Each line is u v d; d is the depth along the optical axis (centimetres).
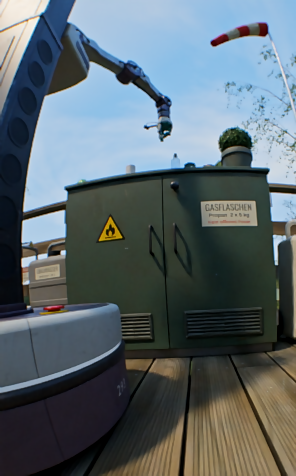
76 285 77.8
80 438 26.2
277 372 62.4
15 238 27.8
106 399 32.5
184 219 76.2
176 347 81.2
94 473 25.4
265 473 25.5
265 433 36.2
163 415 43.0
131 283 78.3
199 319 79.9
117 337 39.5
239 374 64.0
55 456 22.4
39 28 15.8
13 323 20.2
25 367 20.7
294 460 27.1
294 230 122.0
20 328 20.5
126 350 83.1
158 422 40.4
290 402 44.4
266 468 26.4
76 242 76.0
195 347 83.6
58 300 93.4
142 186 74.3
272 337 81.6
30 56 17.6
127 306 79.2
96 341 31.4
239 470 26.7
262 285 79.4
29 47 16.3
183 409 45.4
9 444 18.1
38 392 21.5
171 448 32.5
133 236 76.4
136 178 73.8
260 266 78.6
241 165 79.0
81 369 28.1
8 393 18.8
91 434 28.1
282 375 59.8
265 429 36.4
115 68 49.7
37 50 18.2
